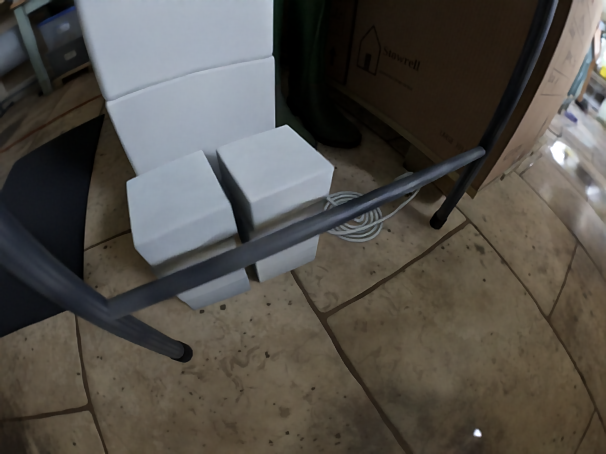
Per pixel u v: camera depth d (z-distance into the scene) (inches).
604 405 6.16
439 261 16.61
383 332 13.49
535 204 21.37
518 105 10.71
